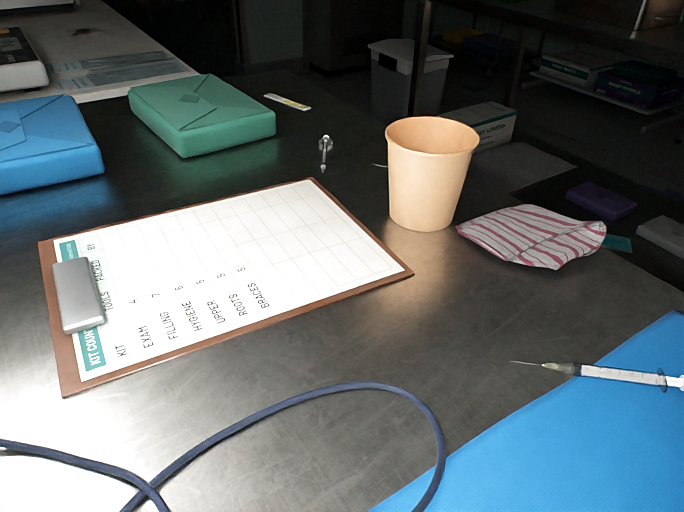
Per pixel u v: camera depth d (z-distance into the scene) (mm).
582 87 3409
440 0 1888
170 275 496
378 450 355
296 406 382
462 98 3531
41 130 668
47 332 437
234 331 439
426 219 561
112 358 411
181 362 414
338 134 782
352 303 475
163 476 331
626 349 436
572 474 343
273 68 3790
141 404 381
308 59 3907
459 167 526
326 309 468
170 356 415
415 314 465
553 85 3796
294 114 843
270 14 3575
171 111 728
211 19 5233
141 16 5271
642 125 3211
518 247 529
